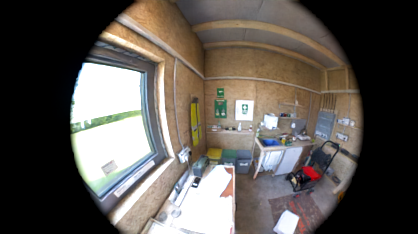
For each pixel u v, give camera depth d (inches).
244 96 61.55
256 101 61.03
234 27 29.40
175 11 12.28
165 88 23.01
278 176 52.67
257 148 71.38
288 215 17.28
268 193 39.81
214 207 18.50
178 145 32.48
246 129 68.28
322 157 23.58
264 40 37.17
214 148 74.82
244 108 58.40
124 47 6.80
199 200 20.92
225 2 11.96
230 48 51.68
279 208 25.94
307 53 29.61
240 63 54.60
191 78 41.10
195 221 13.12
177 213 14.26
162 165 23.94
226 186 27.38
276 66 49.58
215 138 74.63
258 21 20.82
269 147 47.43
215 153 66.46
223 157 61.66
